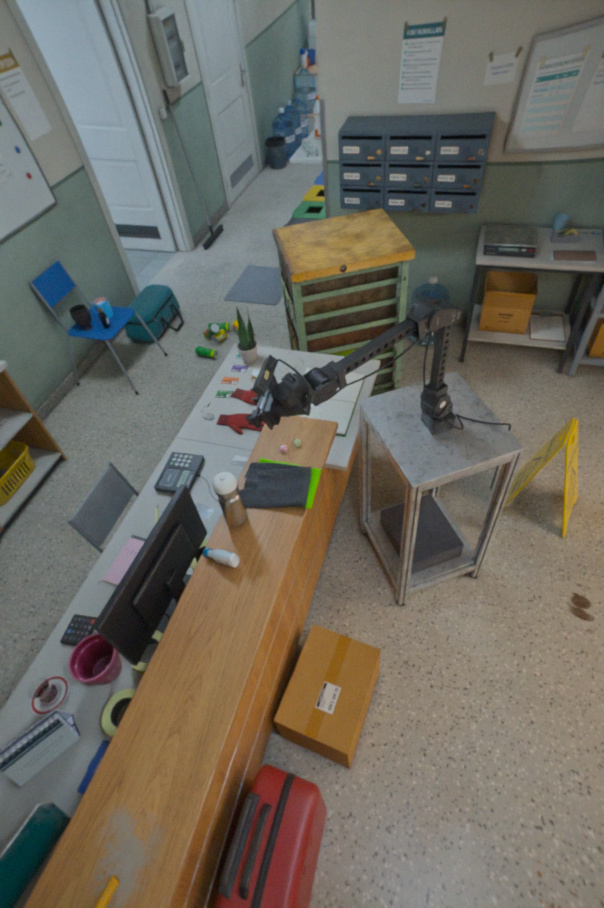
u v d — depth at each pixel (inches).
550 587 96.87
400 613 95.84
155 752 48.77
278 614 72.94
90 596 71.11
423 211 121.70
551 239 120.68
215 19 196.13
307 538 82.81
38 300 133.19
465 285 143.94
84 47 158.22
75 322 147.11
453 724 82.88
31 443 127.90
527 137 114.00
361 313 117.16
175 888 43.25
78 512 78.36
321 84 117.85
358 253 105.03
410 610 96.07
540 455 101.15
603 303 118.28
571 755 79.42
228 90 209.91
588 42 103.38
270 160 249.33
